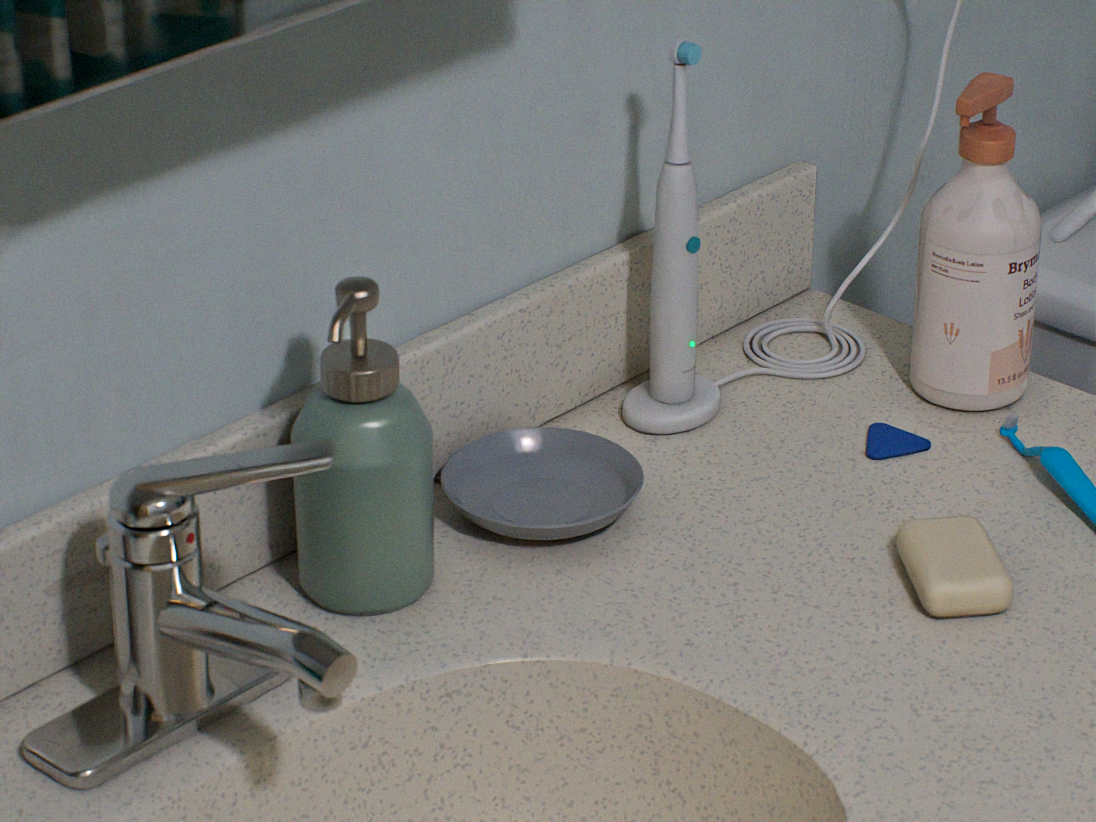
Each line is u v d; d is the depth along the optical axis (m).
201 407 1.522
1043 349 1.998
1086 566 1.578
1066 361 1.988
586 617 1.531
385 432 1.485
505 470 1.656
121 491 1.380
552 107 1.656
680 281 1.679
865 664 1.491
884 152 1.932
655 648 1.505
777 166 1.844
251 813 1.436
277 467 1.375
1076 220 2.024
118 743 1.409
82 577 1.471
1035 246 1.696
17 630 1.449
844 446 1.698
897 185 1.957
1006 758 1.417
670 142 1.647
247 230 1.503
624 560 1.583
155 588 1.391
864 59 1.877
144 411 1.491
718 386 1.761
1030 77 2.040
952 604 1.520
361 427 1.482
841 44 1.852
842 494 1.648
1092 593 1.553
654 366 1.712
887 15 1.880
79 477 1.472
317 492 1.499
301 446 1.387
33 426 1.437
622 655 1.500
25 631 1.453
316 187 1.531
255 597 1.549
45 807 1.381
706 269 1.790
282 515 1.570
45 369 1.430
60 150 1.389
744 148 1.810
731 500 1.642
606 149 1.706
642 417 1.708
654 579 1.566
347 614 1.533
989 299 1.695
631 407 1.717
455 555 1.588
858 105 1.890
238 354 1.529
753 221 1.811
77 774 1.388
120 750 1.404
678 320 1.690
